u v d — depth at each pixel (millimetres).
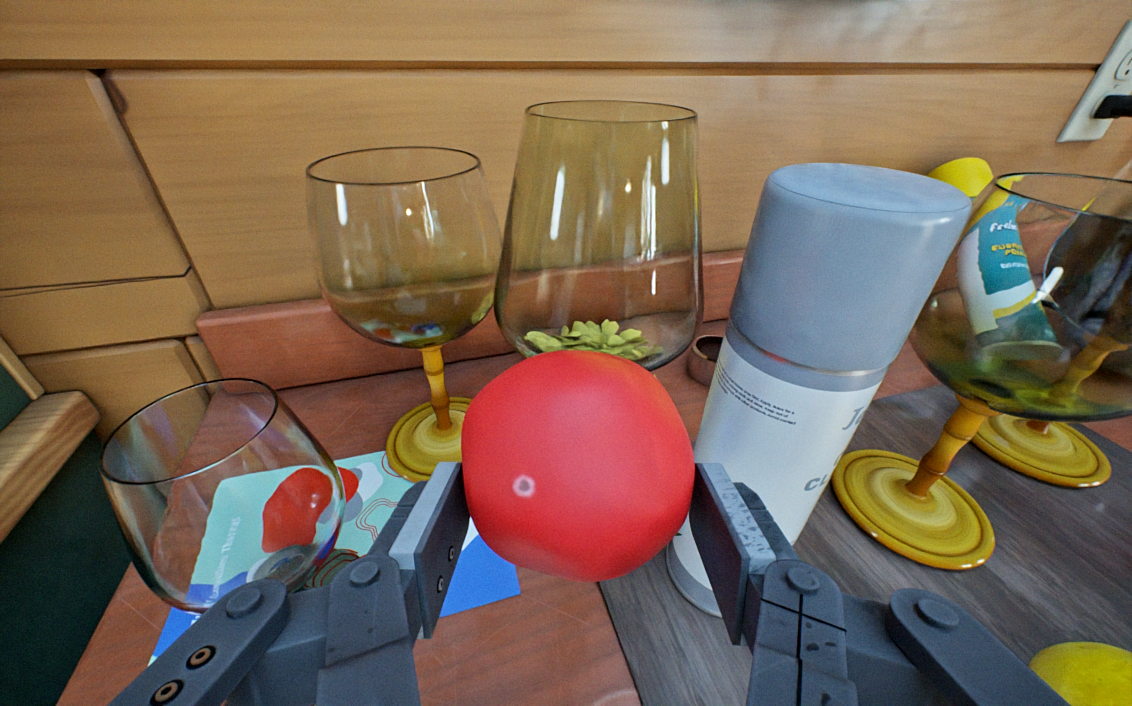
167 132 283
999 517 281
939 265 124
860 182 131
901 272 121
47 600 309
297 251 343
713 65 360
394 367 395
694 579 226
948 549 253
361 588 79
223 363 349
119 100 269
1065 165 540
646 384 109
